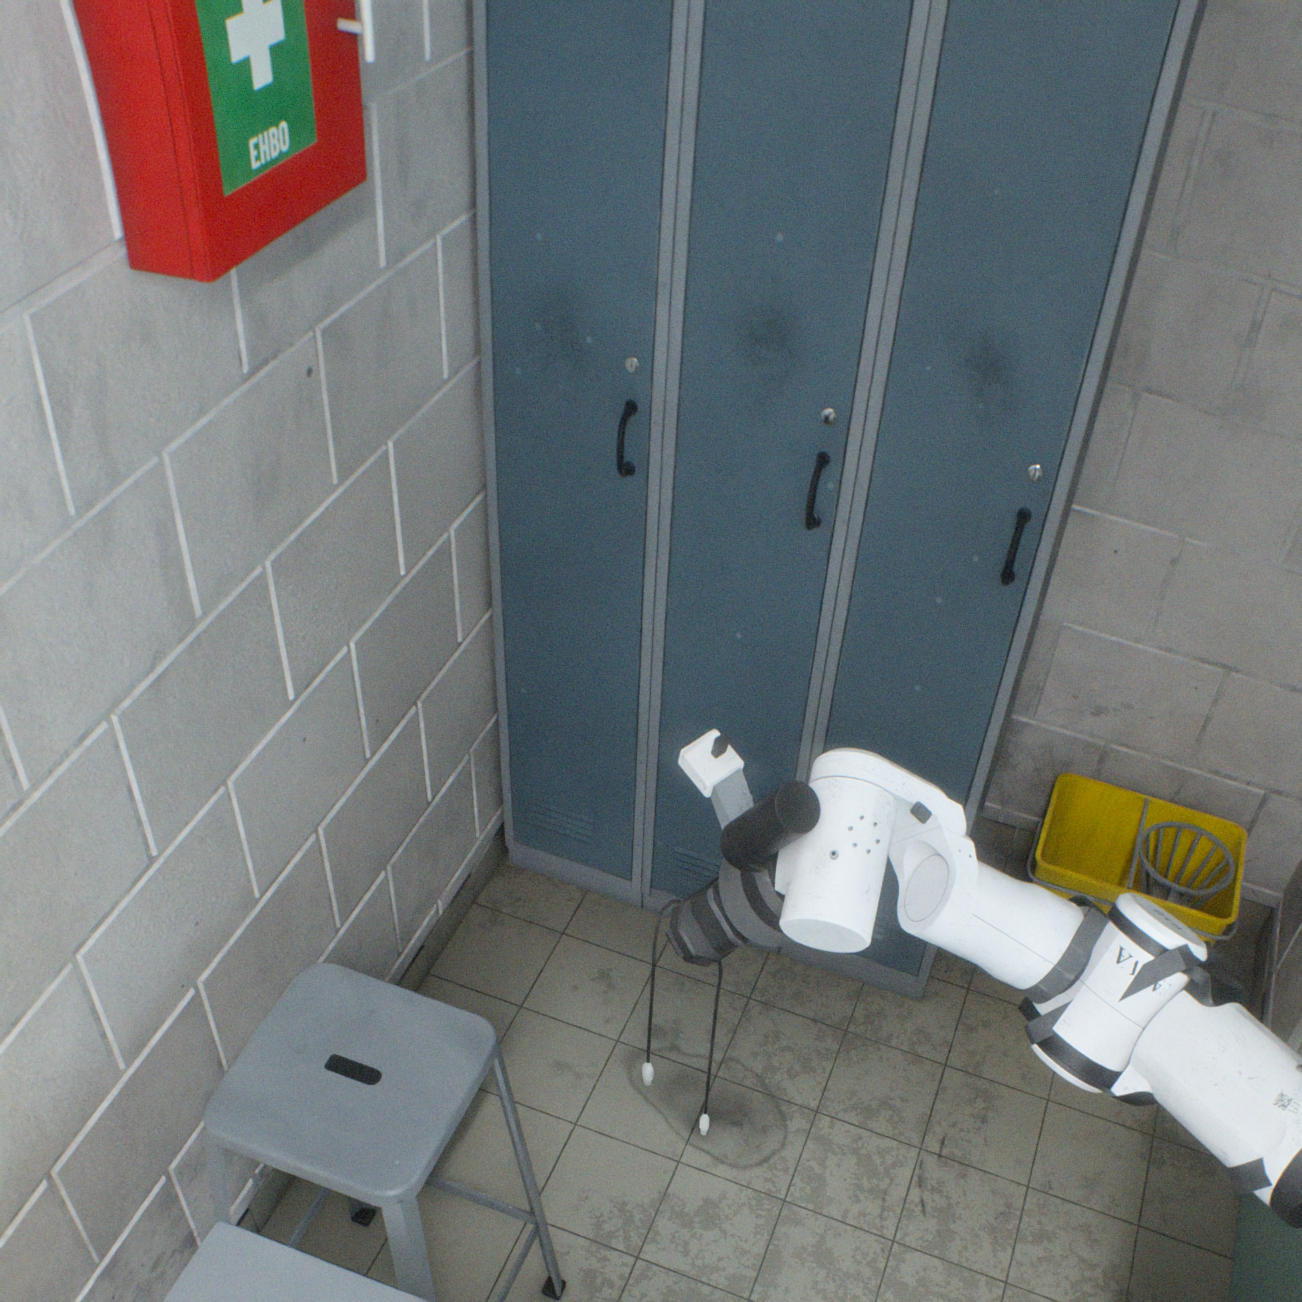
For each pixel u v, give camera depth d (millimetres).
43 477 1234
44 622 1303
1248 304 1978
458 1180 2268
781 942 1020
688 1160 2331
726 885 1007
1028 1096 2481
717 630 2162
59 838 1429
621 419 1931
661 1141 2351
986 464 1826
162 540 1440
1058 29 1425
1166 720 2528
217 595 1570
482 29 1628
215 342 1412
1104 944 990
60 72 1085
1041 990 999
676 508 2037
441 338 1894
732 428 1917
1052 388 1724
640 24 1567
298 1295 1292
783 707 2220
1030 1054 2543
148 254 1221
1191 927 2411
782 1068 2472
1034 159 1534
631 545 2109
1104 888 2436
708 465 1970
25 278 1121
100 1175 1696
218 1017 1862
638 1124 2369
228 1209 1618
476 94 1692
